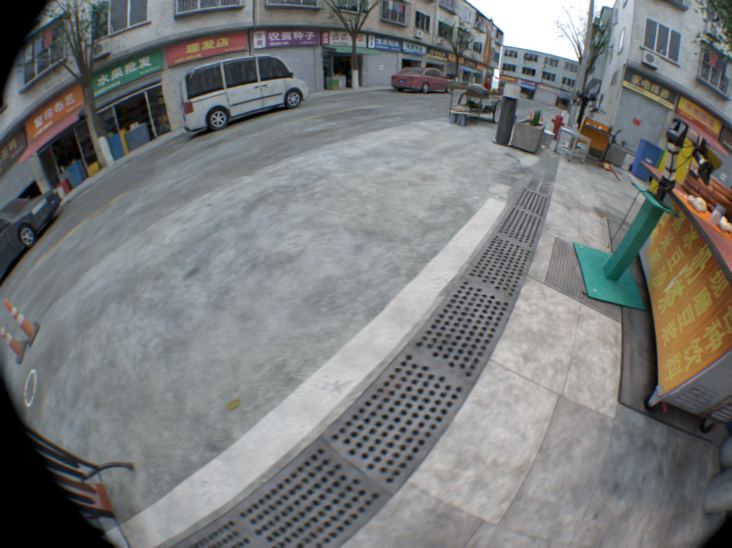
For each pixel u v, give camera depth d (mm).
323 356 778
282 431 525
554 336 865
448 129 3740
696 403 267
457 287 1092
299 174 2022
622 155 3534
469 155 2659
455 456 514
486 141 3324
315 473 435
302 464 450
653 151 2890
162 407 416
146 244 1109
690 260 571
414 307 992
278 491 353
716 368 215
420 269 1175
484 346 852
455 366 781
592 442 461
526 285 1109
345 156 2408
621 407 535
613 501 227
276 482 376
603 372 686
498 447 526
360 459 497
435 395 691
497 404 654
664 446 298
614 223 1698
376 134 3190
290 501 335
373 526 313
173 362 586
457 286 1097
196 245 1174
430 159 2432
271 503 310
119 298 701
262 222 1411
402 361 796
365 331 884
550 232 1502
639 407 500
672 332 538
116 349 478
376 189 1819
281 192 1742
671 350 492
